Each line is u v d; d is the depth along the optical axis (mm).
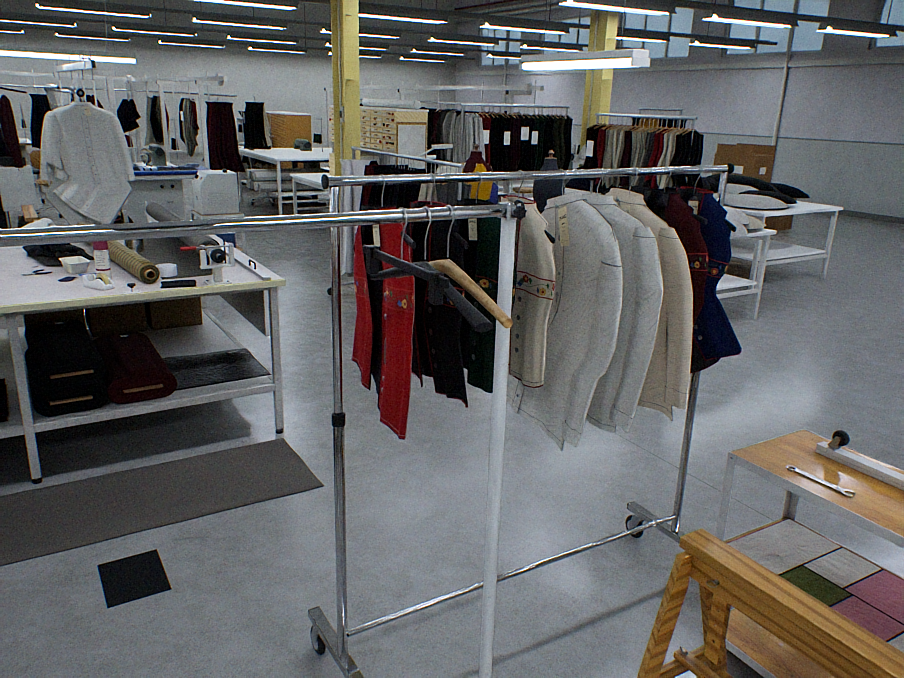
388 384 2038
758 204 7660
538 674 2465
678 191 2571
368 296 2037
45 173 5936
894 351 5898
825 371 5401
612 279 2093
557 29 11388
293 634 2613
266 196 12688
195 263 4087
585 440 4174
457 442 4101
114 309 4725
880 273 8700
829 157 13470
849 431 4407
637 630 2685
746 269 8721
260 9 20088
